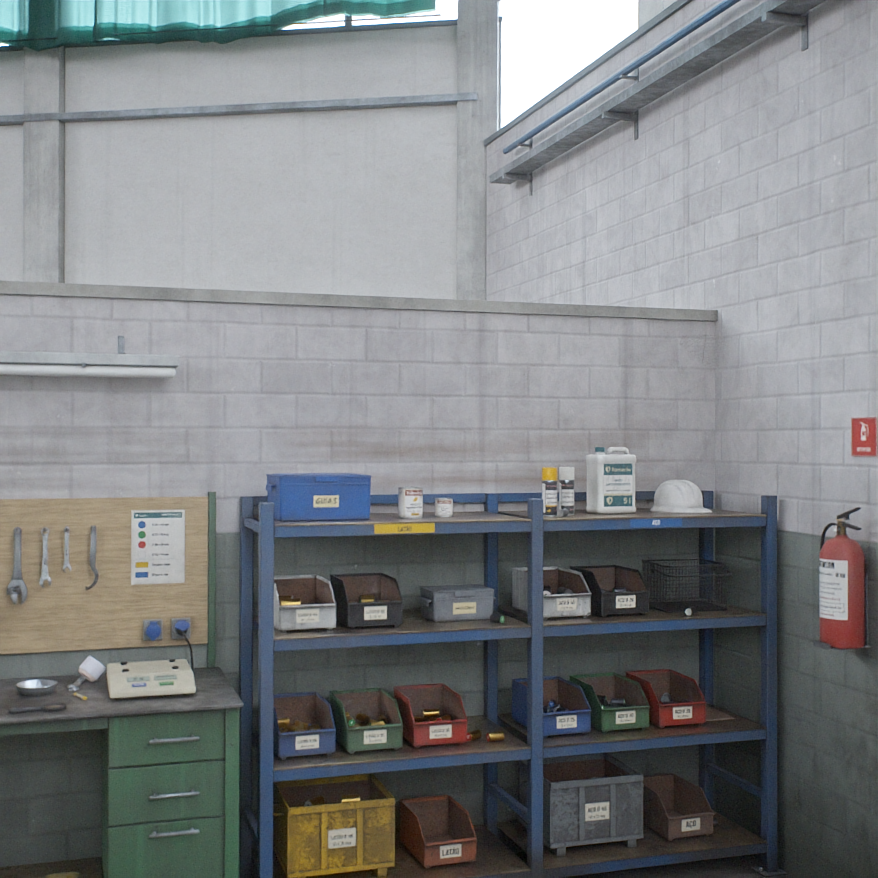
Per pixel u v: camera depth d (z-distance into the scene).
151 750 4.022
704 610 4.957
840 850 4.566
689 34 5.709
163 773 4.034
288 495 4.412
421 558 5.017
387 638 4.391
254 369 4.802
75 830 4.576
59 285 4.551
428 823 4.878
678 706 4.877
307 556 4.865
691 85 5.688
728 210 5.361
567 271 7.099
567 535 5.228
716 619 4.823
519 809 4.710
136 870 4.004
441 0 8.794
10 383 4.512
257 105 8.787
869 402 4.409
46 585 4.524
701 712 4.908
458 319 5.076
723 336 5.396
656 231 6.020
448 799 4.909
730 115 5.349
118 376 4.491
